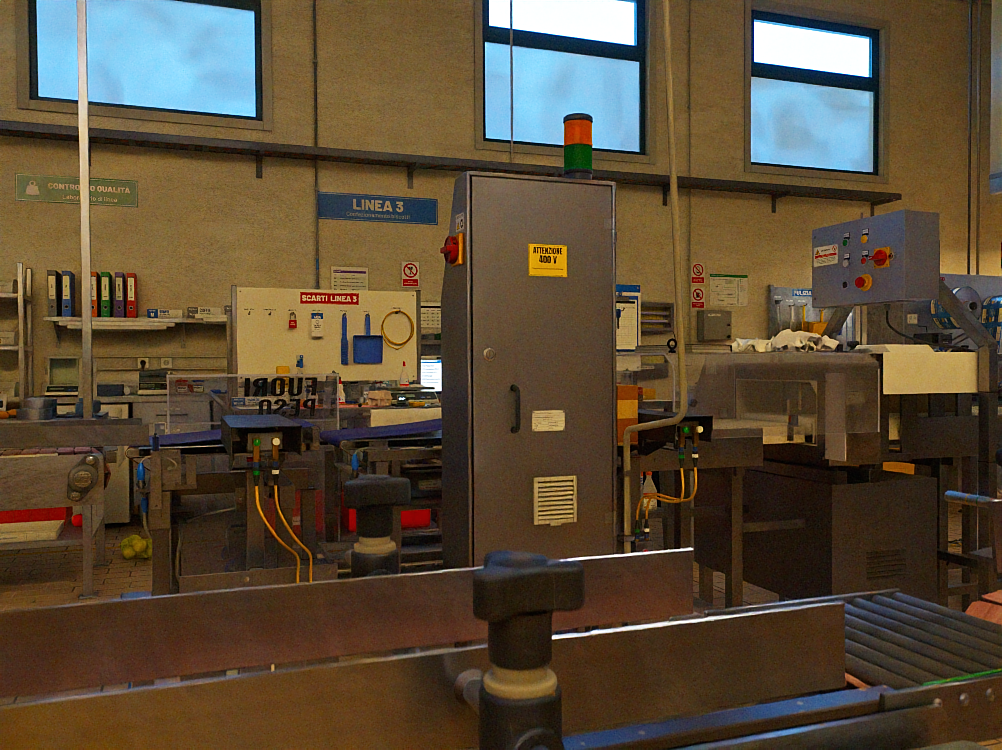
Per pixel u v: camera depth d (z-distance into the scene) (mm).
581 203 2138
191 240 6667
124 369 6490
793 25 8636
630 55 8014
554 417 2121
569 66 7826
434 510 4661
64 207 6364
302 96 6940
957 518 6218
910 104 9083
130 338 6528
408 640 586
